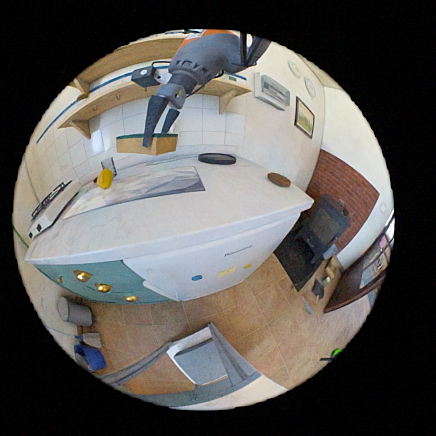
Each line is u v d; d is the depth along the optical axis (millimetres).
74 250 105
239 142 605
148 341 424
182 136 500
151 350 360
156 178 300
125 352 256
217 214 181
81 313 279
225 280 509
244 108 428
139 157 488
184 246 168
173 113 175
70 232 134
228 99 315
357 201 367
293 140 644
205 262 258
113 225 159
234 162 427
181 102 139
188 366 215
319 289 598
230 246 240
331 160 636
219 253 246
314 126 501
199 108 400
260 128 549
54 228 132
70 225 151
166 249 160
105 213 185
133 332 452
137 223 164
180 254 200
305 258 947
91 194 270
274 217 201
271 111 443
